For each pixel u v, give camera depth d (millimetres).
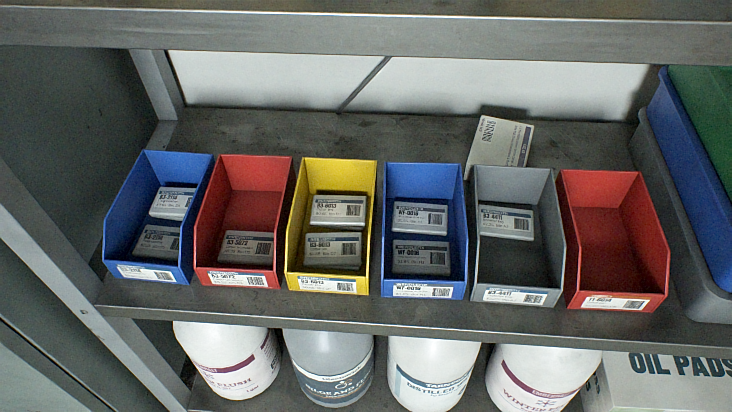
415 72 796
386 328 615
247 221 708
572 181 671
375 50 318
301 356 787
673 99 639
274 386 969
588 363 744
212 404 951
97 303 637
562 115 837
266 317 620
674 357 852
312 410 939
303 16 305
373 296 633
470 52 314
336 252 653
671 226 641
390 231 691
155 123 886
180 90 865
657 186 681
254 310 625
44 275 581
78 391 711
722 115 550
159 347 945
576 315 610
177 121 849
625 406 804
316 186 724
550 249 636
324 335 769
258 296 637
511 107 833
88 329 722
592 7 297
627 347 600
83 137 688
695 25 288
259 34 317
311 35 314
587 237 677
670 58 305
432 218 693
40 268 569
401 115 844
